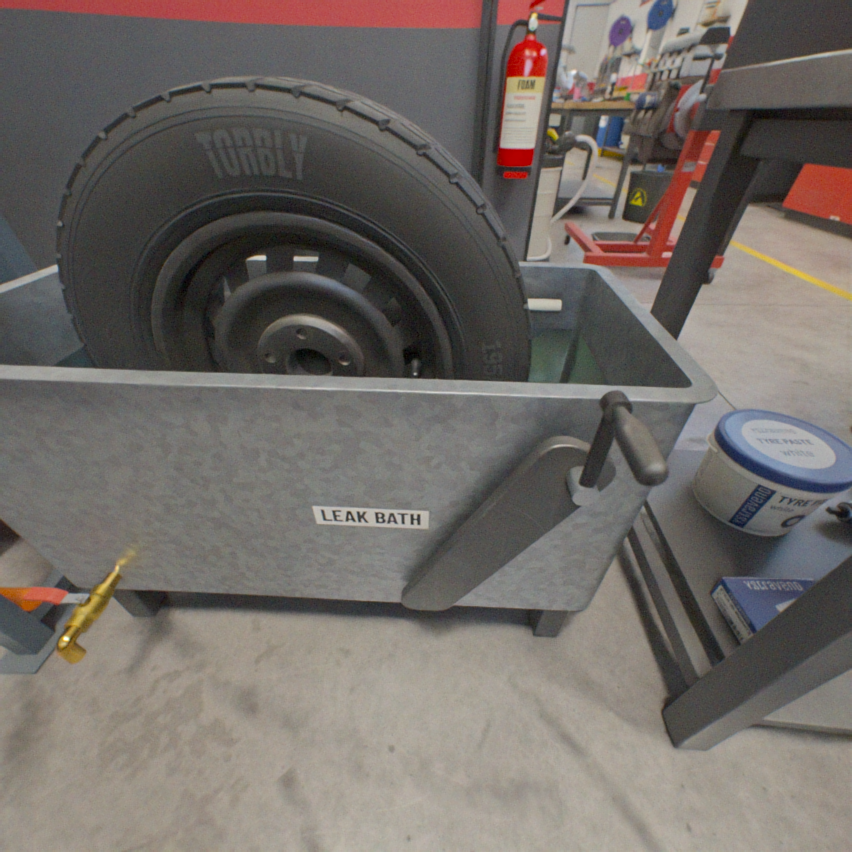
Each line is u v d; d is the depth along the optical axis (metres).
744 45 0.571
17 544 0.979
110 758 0.668
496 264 0.451
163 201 0.422
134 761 0.665
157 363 0.561
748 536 0.813
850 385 1.573
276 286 0.500
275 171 0.399
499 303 0.476
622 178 3.650
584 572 0.617
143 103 0.382
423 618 0.845
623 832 0.607
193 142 0.388
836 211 3.321
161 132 0.387
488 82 1.552
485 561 0.557
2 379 0.417
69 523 0.595
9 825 0.615
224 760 0.663
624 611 0.862
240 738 0.685
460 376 0.550
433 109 1.674
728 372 1.643
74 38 1.610
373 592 0.684
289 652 0.790
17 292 0.613
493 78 1.547
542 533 0.511
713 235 0.663
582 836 0.603
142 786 0.642
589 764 0.664
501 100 1.586
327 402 0.432
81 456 0.503
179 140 0.388
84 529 0.603
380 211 0.418
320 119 0.375
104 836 0.603
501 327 0.494
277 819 0.612
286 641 0.806
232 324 0.538
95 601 0.639
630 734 0.696
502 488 0.473
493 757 0.668
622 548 0.984
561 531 0.555
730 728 0.595
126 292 0.489
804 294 2.324
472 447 0.464
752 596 0.660
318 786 0.639
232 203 0.424
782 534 0.818
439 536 0.574
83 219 0.439
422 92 1.642
